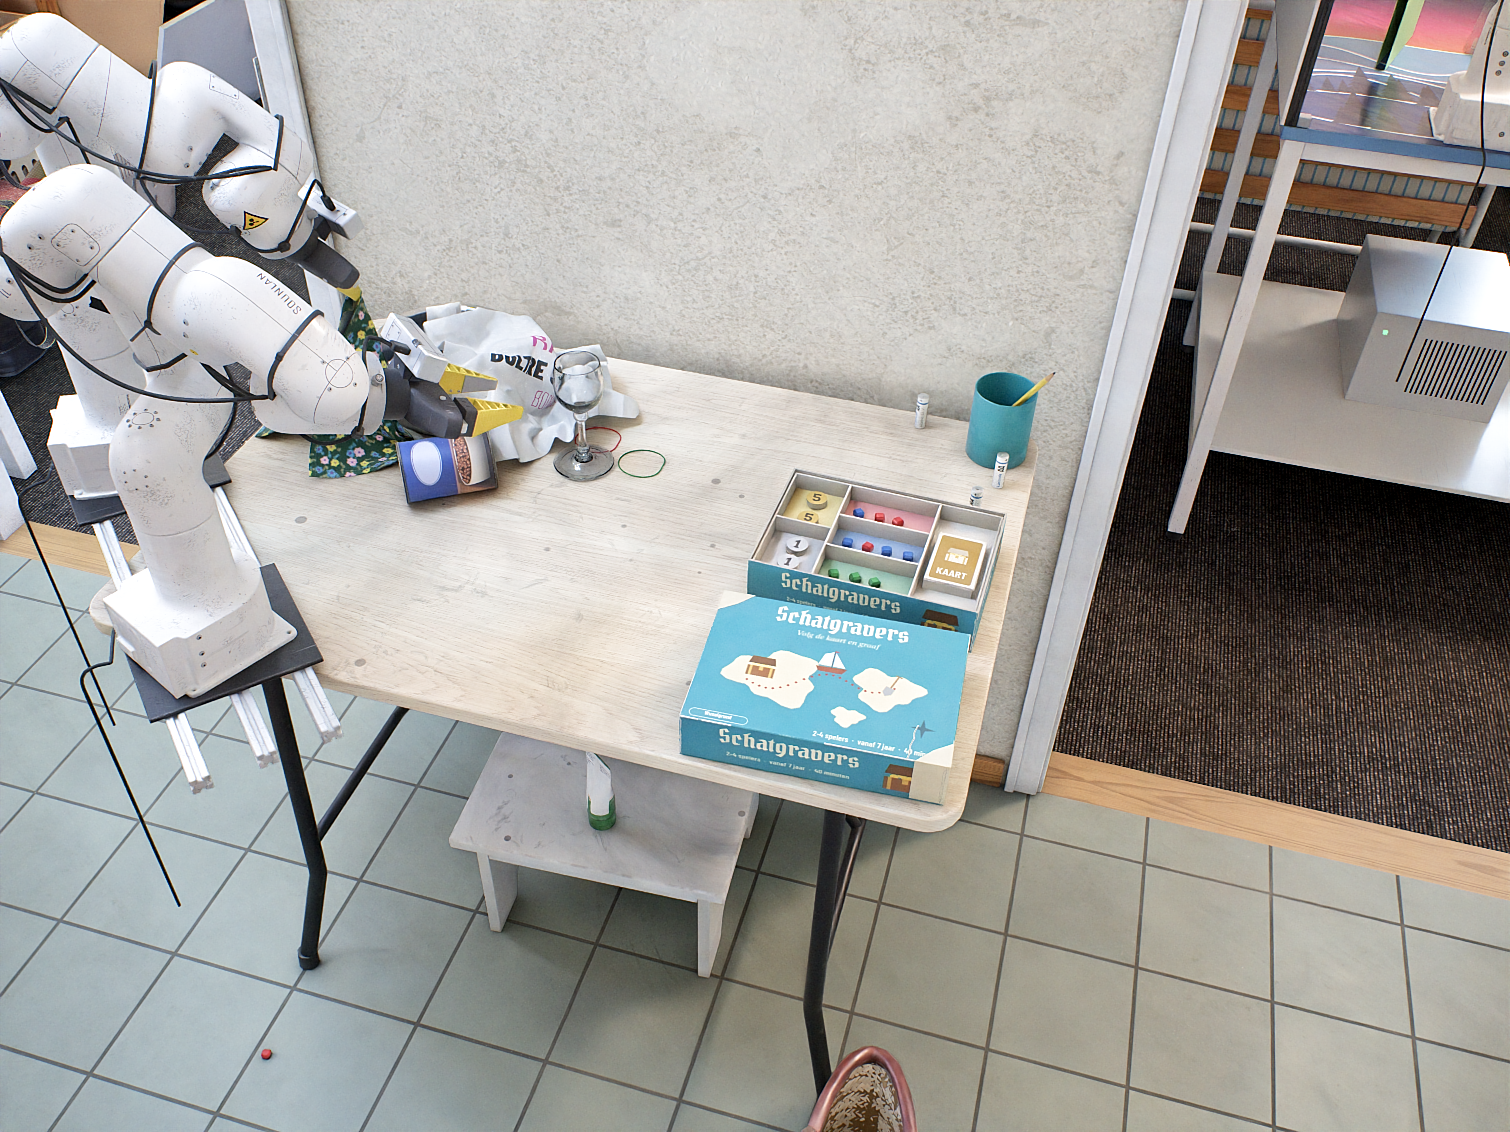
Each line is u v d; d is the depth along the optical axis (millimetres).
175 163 1368
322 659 1409
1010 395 1745
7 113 1326
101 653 2470
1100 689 2466
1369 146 2189
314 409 1144
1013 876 2146
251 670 1391
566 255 1854
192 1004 1939
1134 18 1456
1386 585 2708
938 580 1490
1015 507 1675
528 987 1973
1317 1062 1916
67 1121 1804
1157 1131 1832
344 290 1575
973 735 1385
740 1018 1944
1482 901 2132
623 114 1696
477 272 1915
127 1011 1928
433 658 1449
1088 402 1773
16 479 2854
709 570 1570
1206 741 2376
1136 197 1580
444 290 1952
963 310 1738
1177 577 2710
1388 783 2313
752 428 1790
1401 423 2746
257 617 1387
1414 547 2802
